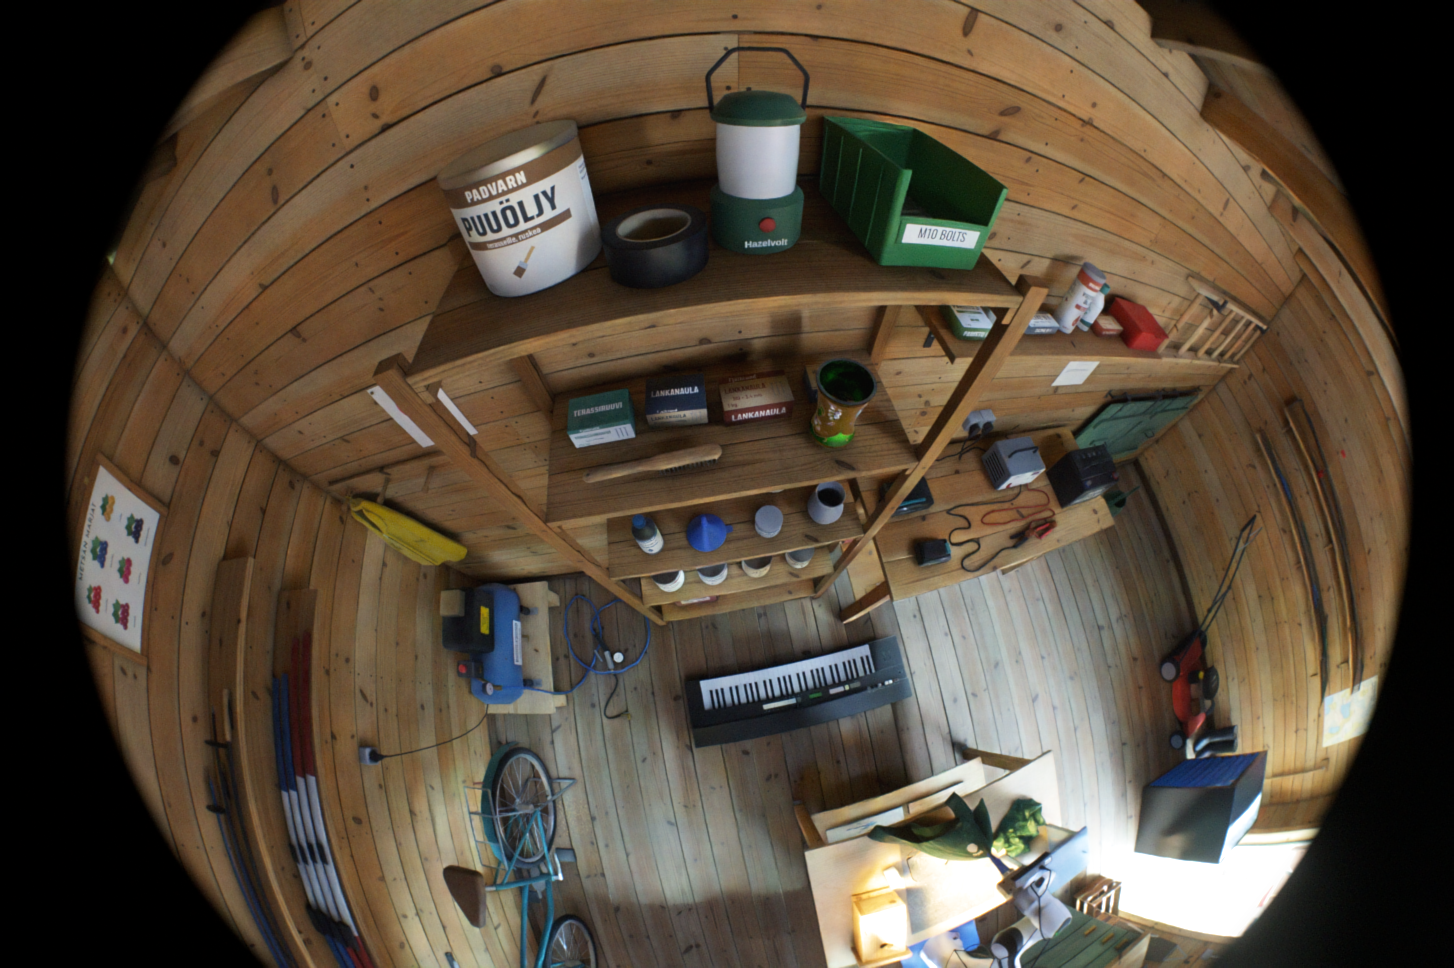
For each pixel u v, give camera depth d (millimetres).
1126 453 2028
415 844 767
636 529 998
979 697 1720
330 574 893
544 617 1769
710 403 847
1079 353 728
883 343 875
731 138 298
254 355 426
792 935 1148
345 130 225
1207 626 1434
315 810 364
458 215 292
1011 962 311
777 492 1218
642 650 1894
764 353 893
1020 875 483
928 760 1589
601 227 459
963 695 1734
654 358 844
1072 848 670
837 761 1624
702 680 1779
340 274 423
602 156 442
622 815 1490
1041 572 2020
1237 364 1070
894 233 363
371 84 190
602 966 989
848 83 381
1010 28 239
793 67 358
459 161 277
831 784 1569
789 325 826
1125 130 333
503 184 269
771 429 811
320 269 390
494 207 286
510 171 262
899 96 395
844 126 407
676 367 883
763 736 1618
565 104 354
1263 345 887
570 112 367
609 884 1288
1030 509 1306
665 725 1721
